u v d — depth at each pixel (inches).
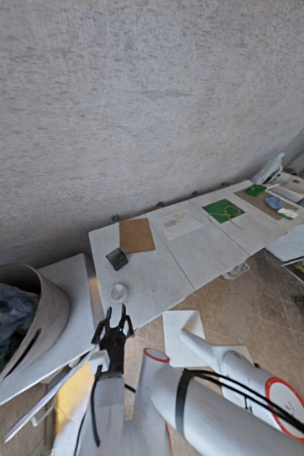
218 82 20.81
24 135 15.52
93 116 17.05
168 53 15.75
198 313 50.75
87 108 16.21
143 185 30.58
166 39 14.82
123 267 22.93
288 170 62.35
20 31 10.82
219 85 21.23
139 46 14.31
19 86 12.80
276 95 28.11
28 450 27.28
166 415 8.48
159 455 8.16
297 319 50.41
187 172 34.20
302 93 31.22
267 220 32.02
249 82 23.14
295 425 6.33
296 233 56.48
